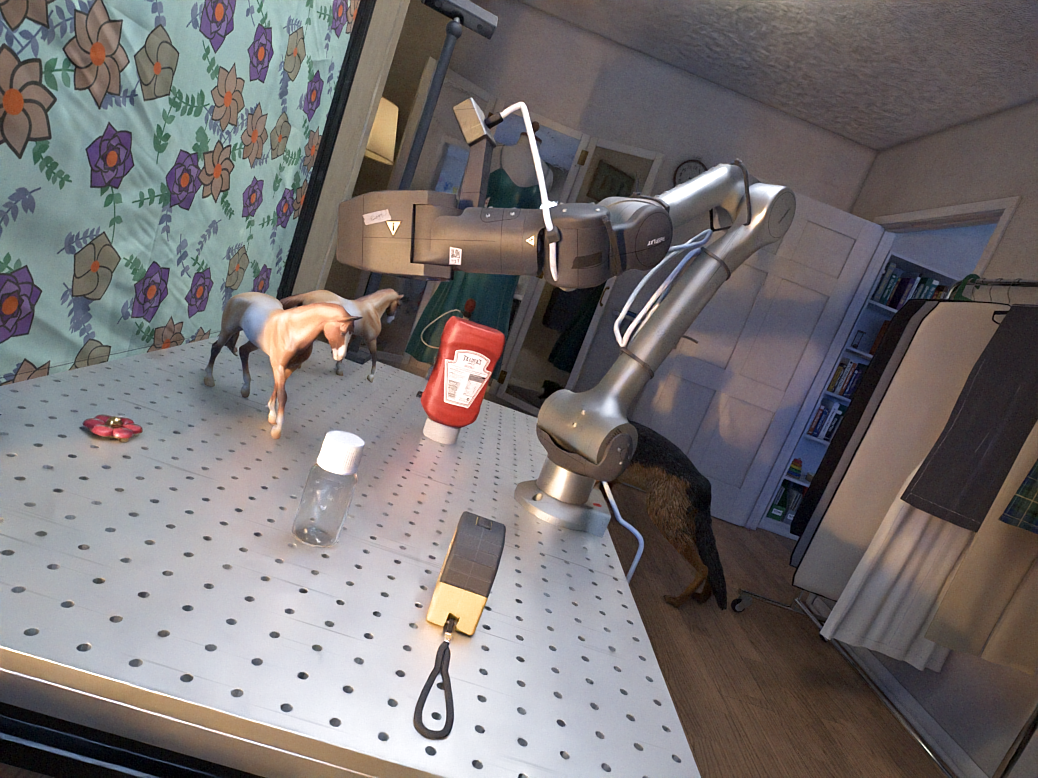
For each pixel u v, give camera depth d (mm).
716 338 3696
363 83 1810
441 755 315
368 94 1888
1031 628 1711
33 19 433
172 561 385
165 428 560
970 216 2879
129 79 546
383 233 596
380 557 480
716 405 3763
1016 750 1535
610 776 344
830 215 3531
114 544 381
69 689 291
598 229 557
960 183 3009
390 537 516
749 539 3729
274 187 925
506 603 482
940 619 1691
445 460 751
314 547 459
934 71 2786
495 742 337
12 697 291
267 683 319
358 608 408
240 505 479
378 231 597
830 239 3570
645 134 3846
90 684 289
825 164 3899
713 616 2478
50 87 467
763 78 3479
